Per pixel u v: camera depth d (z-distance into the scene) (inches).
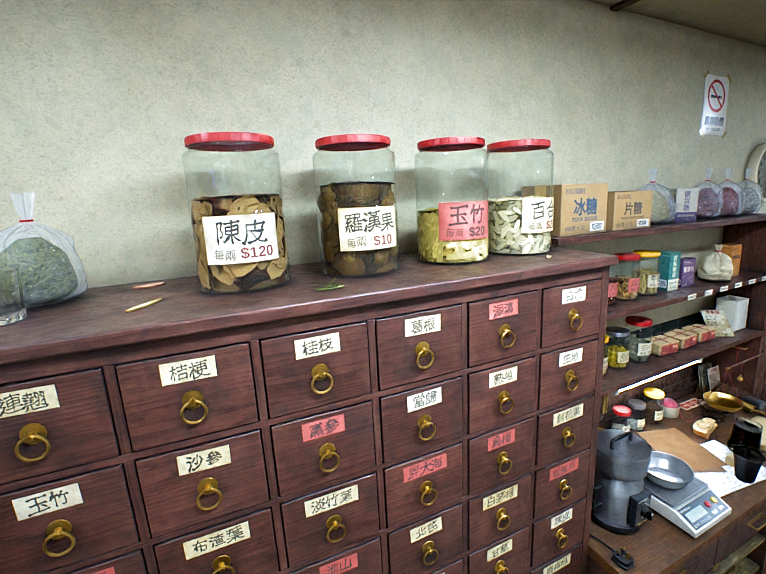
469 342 33.36
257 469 27.30
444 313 31.78
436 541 35.51
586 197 47.77
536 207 39.59
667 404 71.34
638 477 45.56
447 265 37.07
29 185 31.61
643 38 58.33
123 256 35.24
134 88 33.56
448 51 45.35
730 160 73.14
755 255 71.19
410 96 44.30
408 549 34.26
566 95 53.74
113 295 30.69
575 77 53.92
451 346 32.60
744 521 52.14
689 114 65.76
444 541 35.93
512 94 49.99
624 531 47.01
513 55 49.14
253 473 27.22
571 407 40.35
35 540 22.26
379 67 42.29
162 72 34.23
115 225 34.61
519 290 34.90
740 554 57.22
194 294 29.78
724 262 64.51
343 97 41.22
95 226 33.99
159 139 34.97
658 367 59.43
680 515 47.53
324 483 29.83
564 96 53.62
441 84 45.65
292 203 40.81
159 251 36.40
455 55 45.80
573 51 53.06
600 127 57.39
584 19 53.00
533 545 41.56
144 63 33.56
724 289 63.02
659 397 68.04
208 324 23.74
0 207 31.04
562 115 53.99
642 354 60.82
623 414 65.24
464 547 37.38
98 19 31.73
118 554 24.42
